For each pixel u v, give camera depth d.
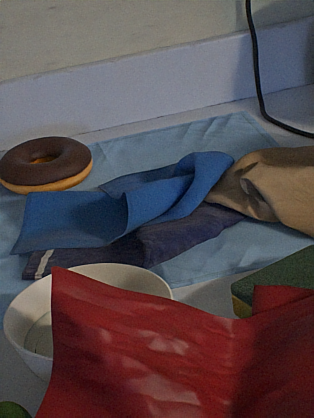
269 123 1.115
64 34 1.111
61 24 1.104
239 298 0.776
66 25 1.106
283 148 1.017
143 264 0.851
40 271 0.886
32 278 0.883
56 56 1.122
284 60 1.171
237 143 1.079
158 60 1.134
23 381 0.761
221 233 0.914
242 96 1.184
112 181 1.030
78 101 1.138
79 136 1.158
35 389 0.750
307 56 1.175
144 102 1.158
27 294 0.772
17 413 0.670
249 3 1.125
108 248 0.904
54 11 1.094
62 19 1.101
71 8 1.097
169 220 0.915
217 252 0.886
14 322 0.751
